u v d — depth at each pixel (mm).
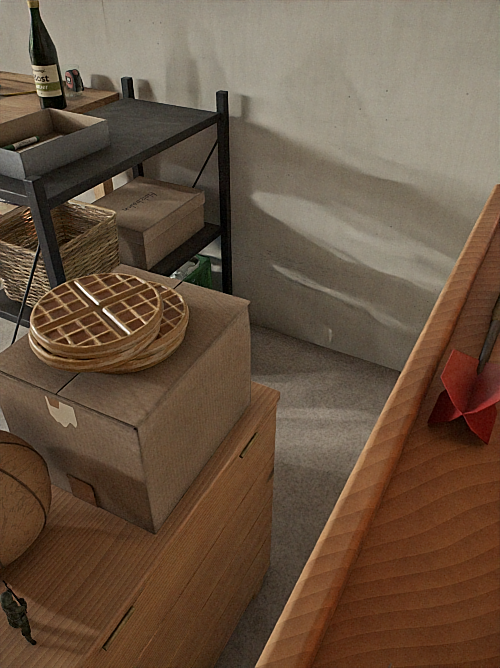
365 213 1793
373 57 1531
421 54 1470
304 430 1835
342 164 1741
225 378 891
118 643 759
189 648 1038
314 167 1793
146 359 758
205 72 1798
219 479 911
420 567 180
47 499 759
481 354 245
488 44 1387
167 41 1805
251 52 1690
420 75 1499
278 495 1634
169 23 1768
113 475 775
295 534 1532
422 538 188
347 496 185
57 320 735
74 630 713
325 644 161
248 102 1782
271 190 1916
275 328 2255
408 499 200
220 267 2222
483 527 191
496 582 176
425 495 201
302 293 2092
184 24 1745
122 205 1850
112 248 1657
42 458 793
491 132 1490
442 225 1691
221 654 1288
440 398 237
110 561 788
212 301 896
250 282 2188
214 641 1172
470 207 1622
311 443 1791
